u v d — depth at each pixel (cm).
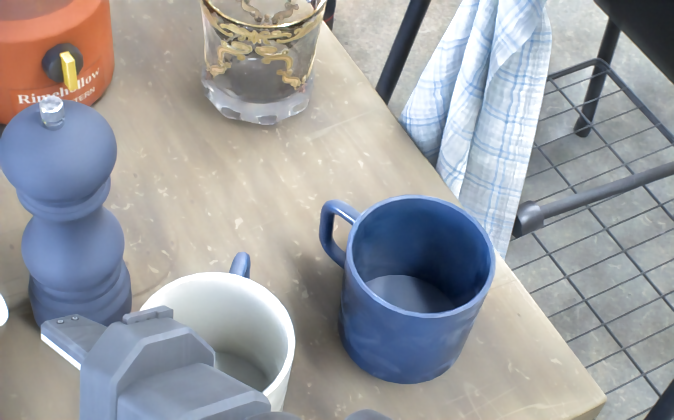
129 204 72.1
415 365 64.1
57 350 50.2
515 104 71.8
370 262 68.2
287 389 65.0
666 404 113.6
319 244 71.7
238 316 62.4
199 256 70.2
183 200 72.8
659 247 174.4
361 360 65.7
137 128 76.2
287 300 68.8
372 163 76.4
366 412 37.9
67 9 69.4
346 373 66.0
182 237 70.9
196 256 70.1
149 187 73.2
